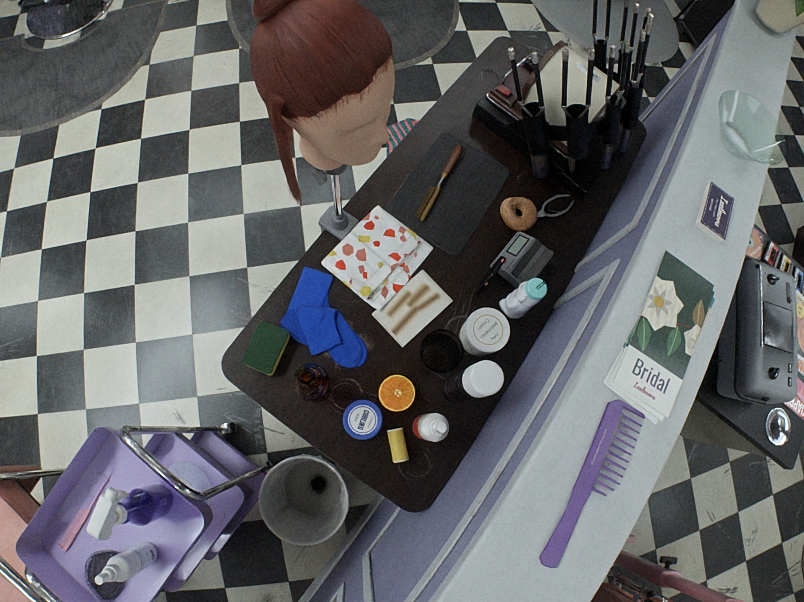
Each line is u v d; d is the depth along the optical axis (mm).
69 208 1716
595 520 485
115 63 1943
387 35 501
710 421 1315
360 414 847
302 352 907
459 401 859
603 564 470
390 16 2158
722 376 1131
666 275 582
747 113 709
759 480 1650
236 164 1842
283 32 455
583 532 480
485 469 707
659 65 2289
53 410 1478
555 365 729
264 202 1803
